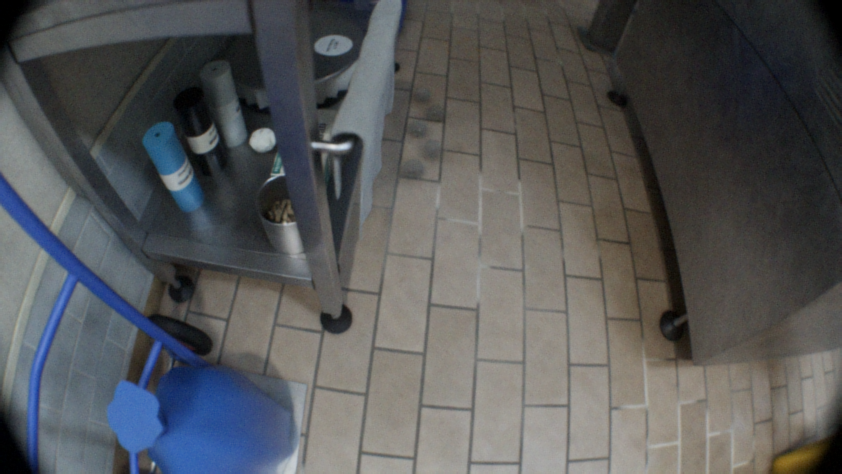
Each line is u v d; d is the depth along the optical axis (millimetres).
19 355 399
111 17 275
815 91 485
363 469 815
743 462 842
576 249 1177
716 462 849
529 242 1171
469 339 1007
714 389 975
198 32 306
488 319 1039
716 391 972
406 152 1290
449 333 1010
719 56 818
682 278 971
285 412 766
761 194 683
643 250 1206
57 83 453
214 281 1000
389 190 1208
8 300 387
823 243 482
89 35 287
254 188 842
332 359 942
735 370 1010
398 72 1494
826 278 464
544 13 1920
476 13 1812
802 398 954
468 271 1103
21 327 412
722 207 828
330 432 851
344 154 589
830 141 461
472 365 973
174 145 651
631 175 1369
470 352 990
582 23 1934
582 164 1359
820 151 492
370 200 633
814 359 1042
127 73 662
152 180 852
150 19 286
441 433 879
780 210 617
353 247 1101
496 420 906
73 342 566
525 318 1050
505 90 1510
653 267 1177
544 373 977
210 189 828
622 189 1326
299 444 826
